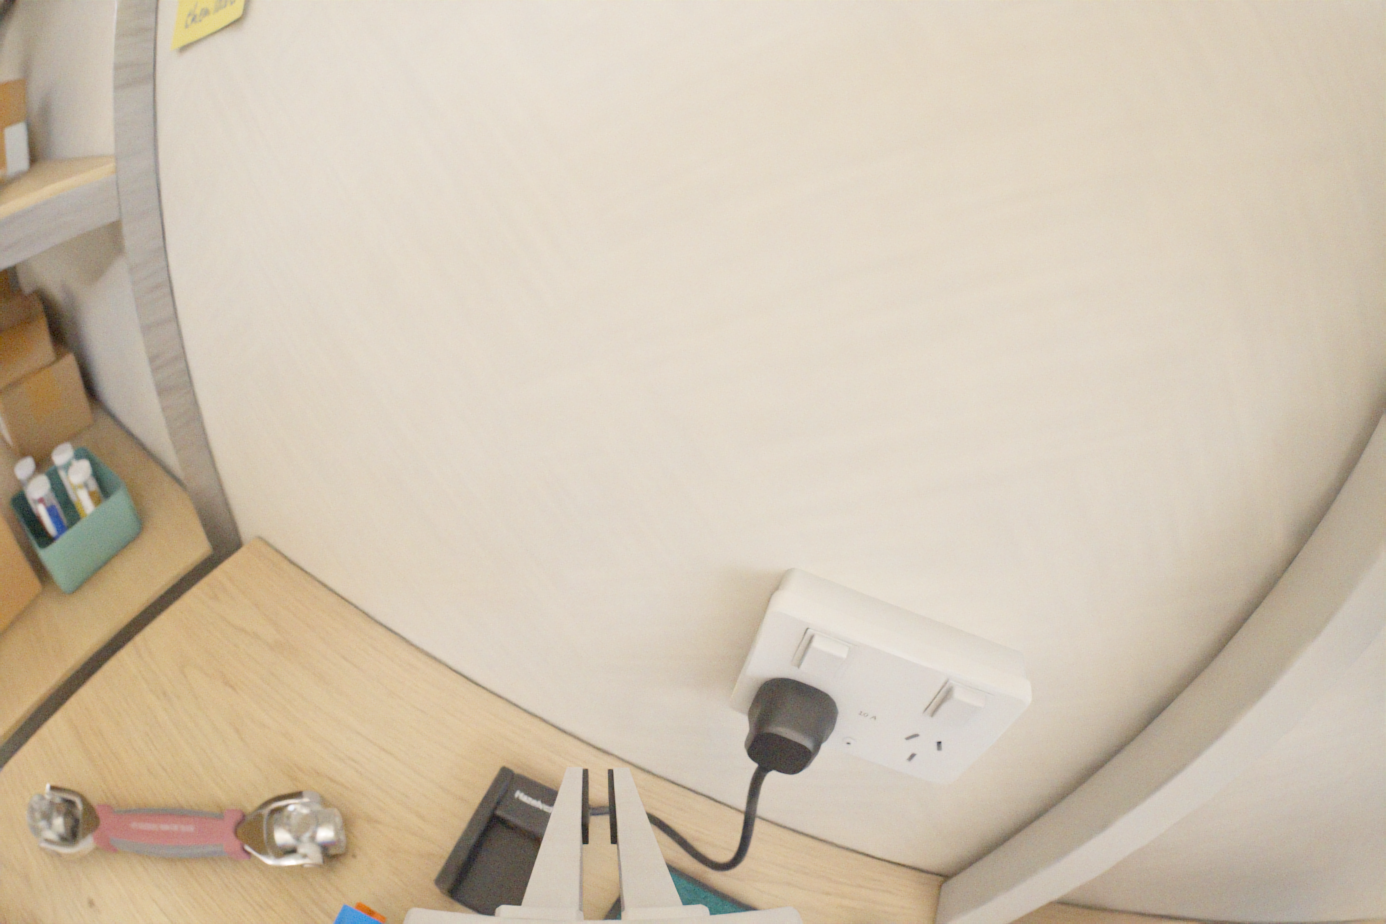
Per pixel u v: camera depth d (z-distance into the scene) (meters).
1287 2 0.071
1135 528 0.174
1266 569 0.155
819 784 0.314
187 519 0.465
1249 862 0.224
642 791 0.356
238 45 0.207
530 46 0.170
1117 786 0.199
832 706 0.229
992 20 0.120
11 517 0.372
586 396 0.237
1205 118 0.106
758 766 0.252
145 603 0.379
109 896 0.175
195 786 0.265
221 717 0.312
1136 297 0.141
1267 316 0.122
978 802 0.276
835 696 0.232
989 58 0.126
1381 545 0.095
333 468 0.341
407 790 0.319
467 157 0.201
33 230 0.199
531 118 0.185
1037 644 0.213
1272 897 0.231
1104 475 0.171
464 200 0.211
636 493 0.252
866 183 0.159
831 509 0.220
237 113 0.230
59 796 0.188
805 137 0.159
